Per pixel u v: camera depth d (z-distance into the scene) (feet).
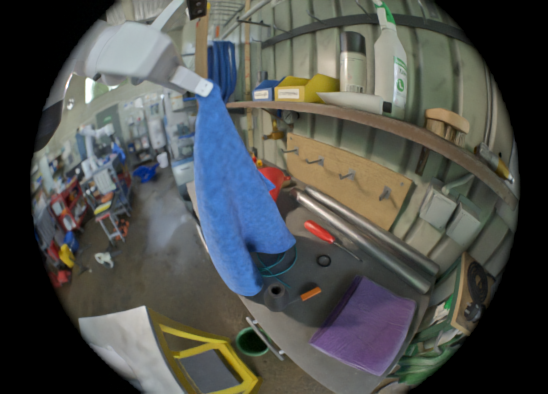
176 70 0.356
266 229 0.984
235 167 0.686
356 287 0.849
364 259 1.084
